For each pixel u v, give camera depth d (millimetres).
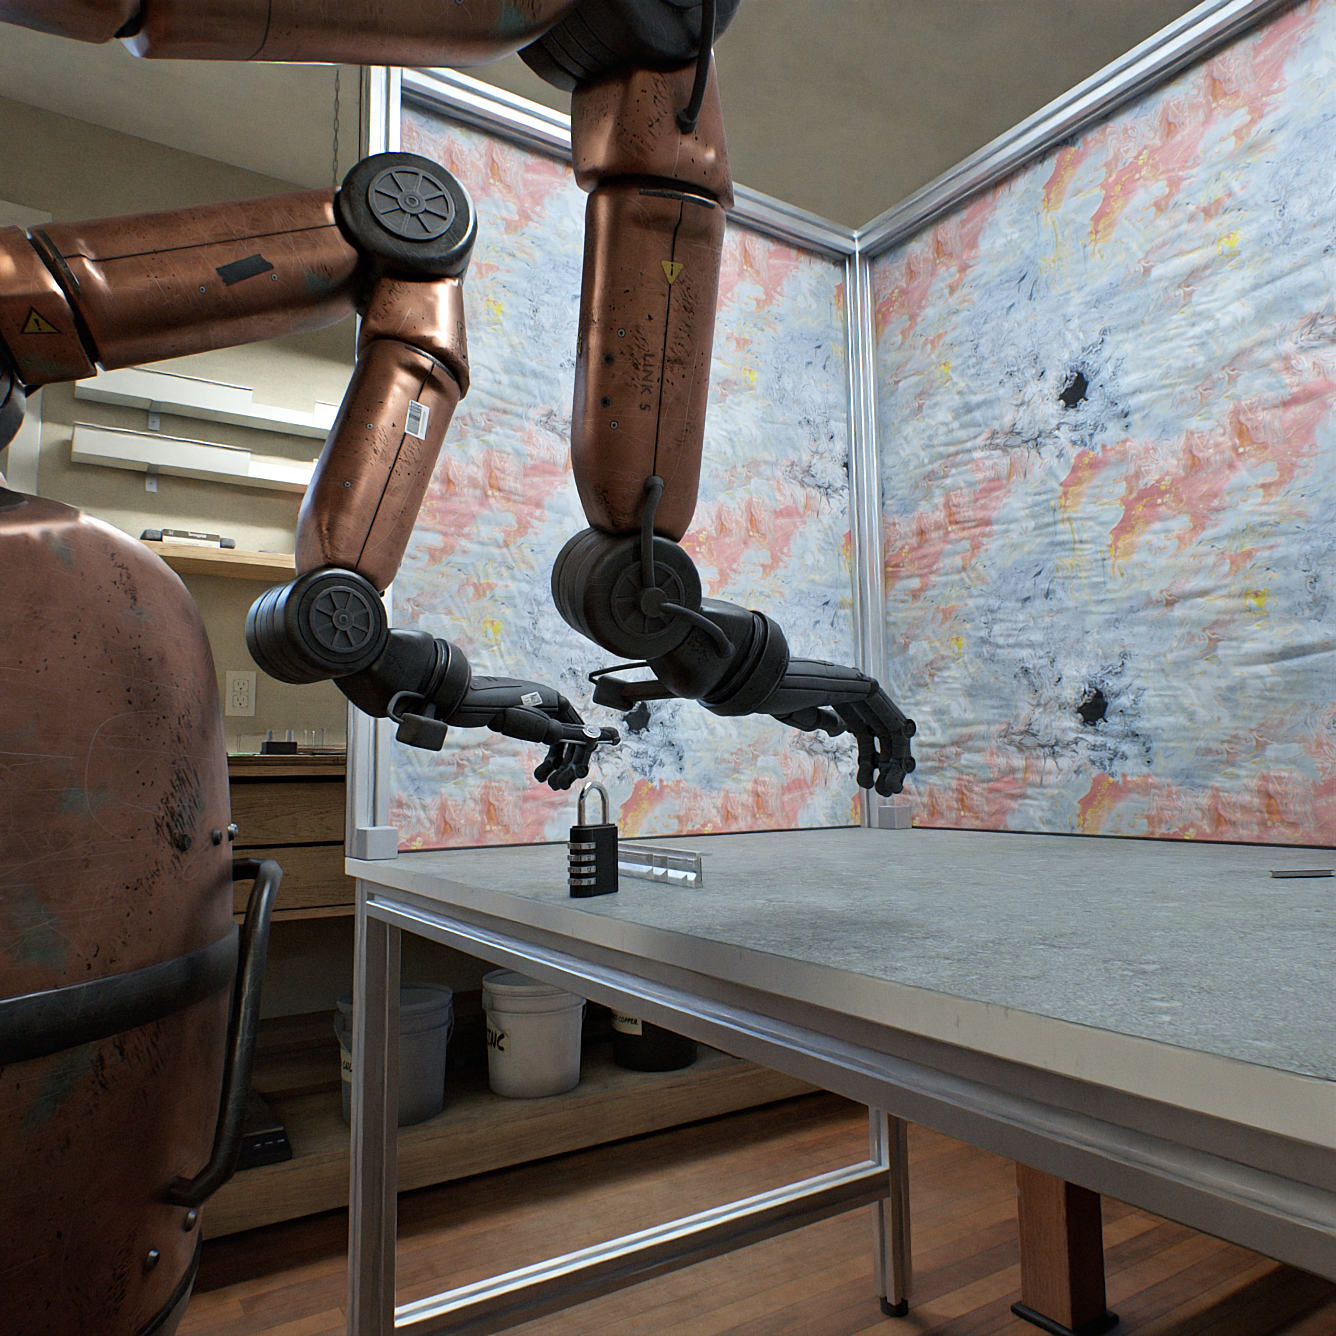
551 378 1395
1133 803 1280
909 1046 444
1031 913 640
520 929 787
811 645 1616
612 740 724
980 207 1536
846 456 1702
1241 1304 1538
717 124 483
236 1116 387
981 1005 400
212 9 347
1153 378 1285
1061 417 1397
